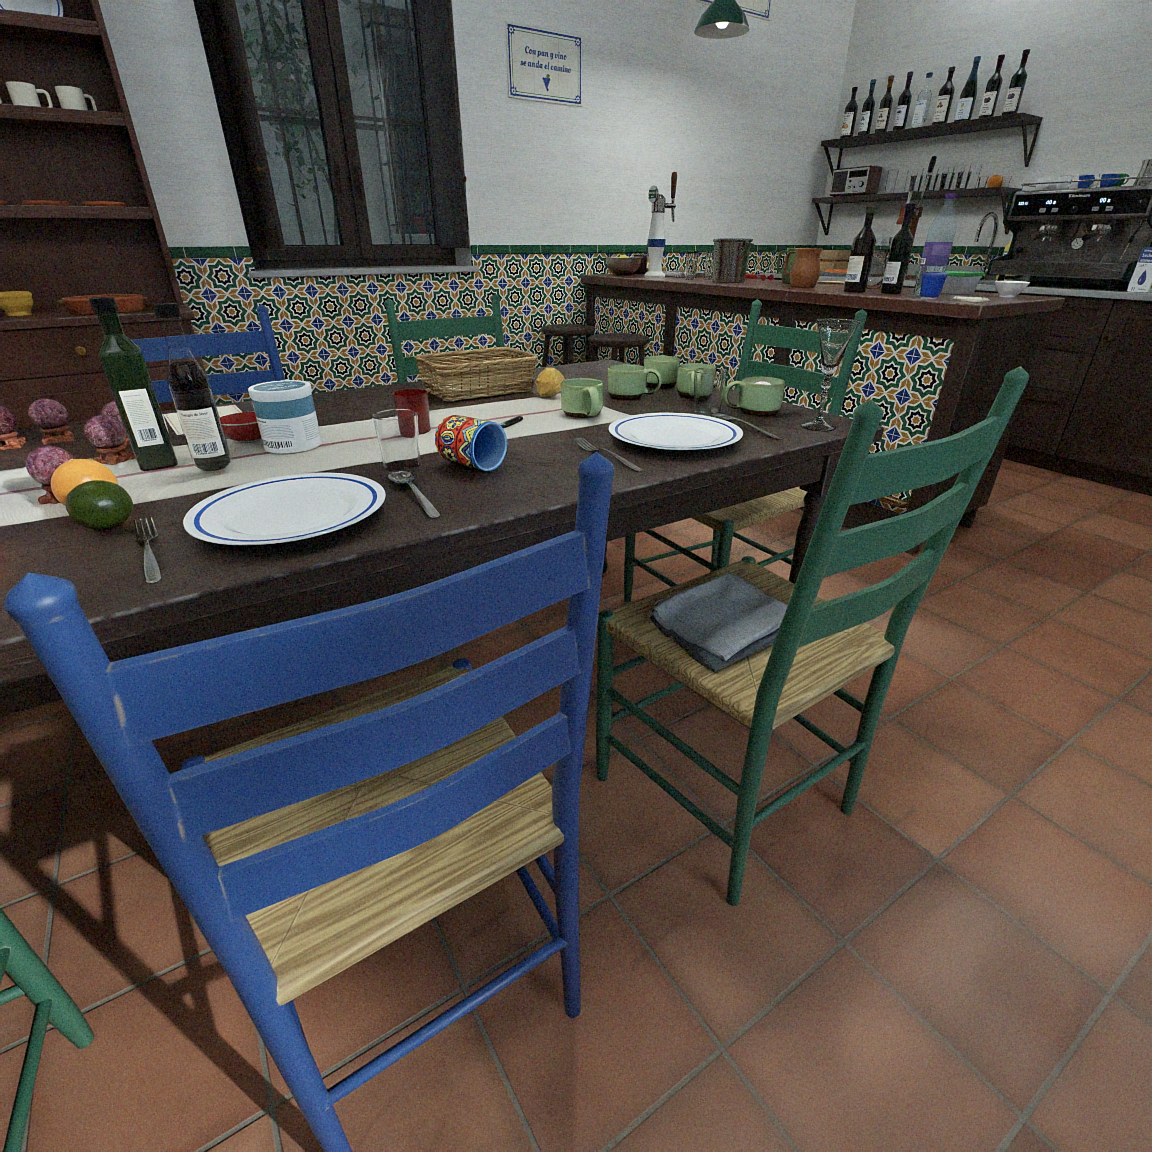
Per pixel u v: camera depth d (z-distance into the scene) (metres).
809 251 2.564
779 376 1.813
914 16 3.699
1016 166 3.479
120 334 0.940
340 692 1.664
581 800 1.343
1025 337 2.182
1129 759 1.445
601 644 1.198
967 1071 0.898
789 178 4.252
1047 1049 0.922
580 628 0.570
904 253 2.245
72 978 1.012
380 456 1.088
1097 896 1.141
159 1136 0.831
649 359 1.631
